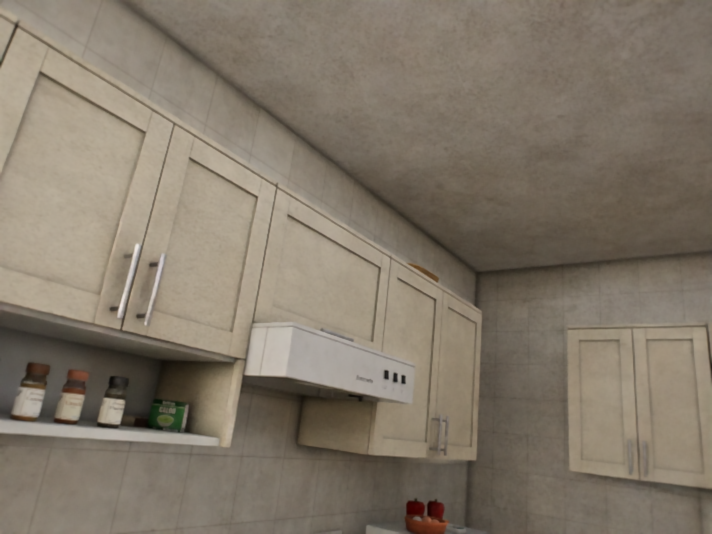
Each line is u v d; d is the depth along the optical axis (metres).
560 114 1.686
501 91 1.612
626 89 1.534
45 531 1.144
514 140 1.861
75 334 1.062
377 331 1.725
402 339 1.869
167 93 1.522
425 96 1.680
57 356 1.191
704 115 1.603
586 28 1.332
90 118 0.989
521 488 2.769
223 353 1.190
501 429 2.933
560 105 1.643
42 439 1.158
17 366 1.121
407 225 2.646
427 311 2.048
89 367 1.249
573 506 2.596
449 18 1.356
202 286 1.169
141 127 1.069
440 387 2.061
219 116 1.680
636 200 2.179
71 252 0.936
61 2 1.285
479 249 2.943
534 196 2.253
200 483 1.489
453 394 2.170
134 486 1.325
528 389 2.915
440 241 2.894
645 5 1.242
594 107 1.632
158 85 1.499
